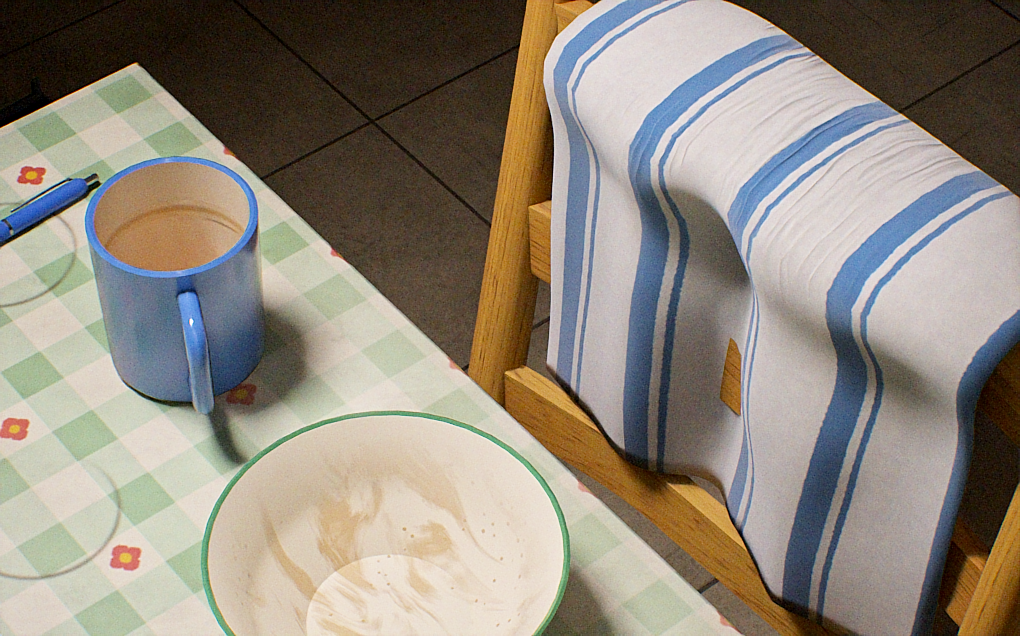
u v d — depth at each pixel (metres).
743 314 1.164
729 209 1.059
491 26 2.505
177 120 1.271
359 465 1.055
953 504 1.073
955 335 0.999
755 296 1.101
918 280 1.009
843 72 2.462
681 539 1.297
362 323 1.169
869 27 2.513
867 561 1.146
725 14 1.129
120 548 1.070
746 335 1.160
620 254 1.174
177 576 1.059
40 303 1.176
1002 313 1.002
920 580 1.128
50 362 1.148
